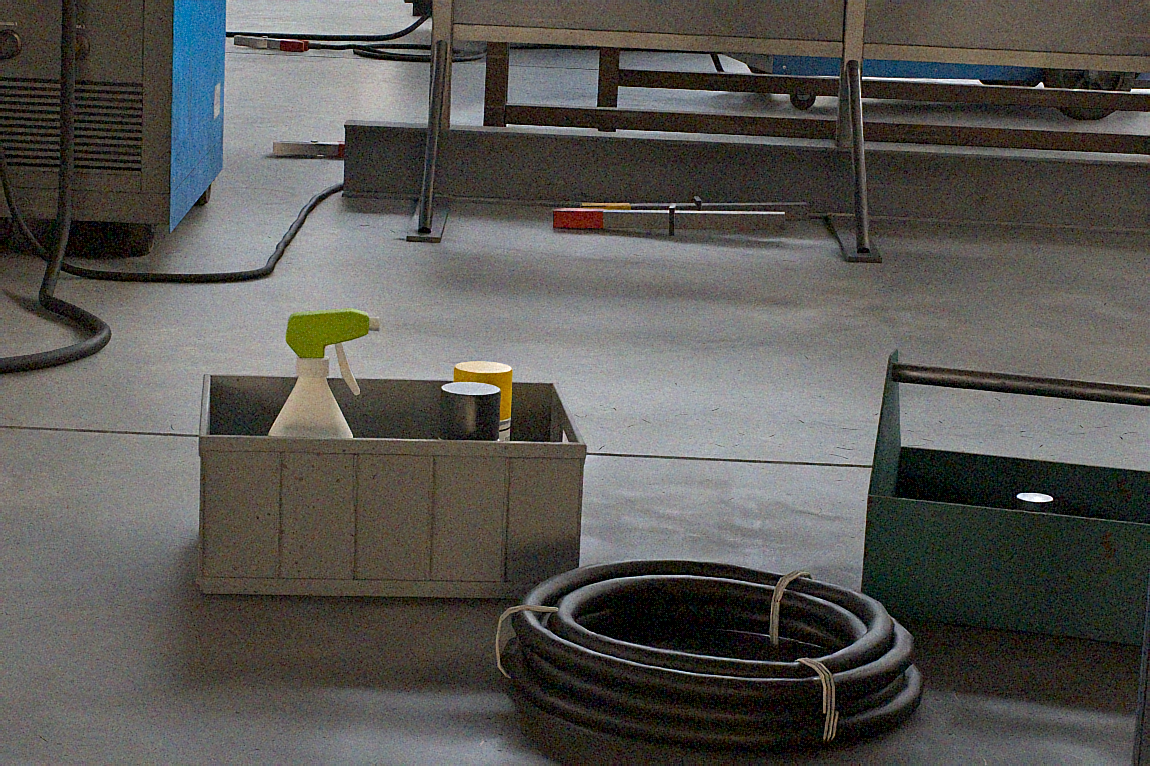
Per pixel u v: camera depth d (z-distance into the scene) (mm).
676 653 2708
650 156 5723
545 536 3114
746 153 5722
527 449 3088
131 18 4820
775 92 6761
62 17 4615
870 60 7368
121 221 4891
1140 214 5748
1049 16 5655
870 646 2770
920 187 5737
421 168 5728
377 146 5719
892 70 7387
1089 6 5651
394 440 3072
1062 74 7439
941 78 7422
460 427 3128
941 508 3086
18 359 4064
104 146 4921
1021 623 3089
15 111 4908
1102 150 6031
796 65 7326
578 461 3100
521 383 3372
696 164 5727
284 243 5110
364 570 3102
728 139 5725
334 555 3095
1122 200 5742
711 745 2676
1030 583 3079
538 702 2753
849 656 2743
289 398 3174
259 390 3342
